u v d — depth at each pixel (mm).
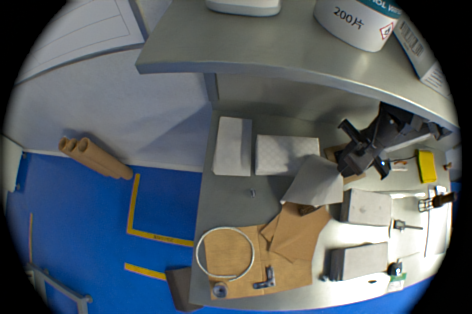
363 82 164
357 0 122
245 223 583
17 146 1433
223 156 630
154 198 1463
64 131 1058
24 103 668
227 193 609
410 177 600
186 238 1378
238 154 631
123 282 1271
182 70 186
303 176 519
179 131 972
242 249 558
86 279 1258
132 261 1325
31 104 691
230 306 510
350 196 535
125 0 293
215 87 537
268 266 541
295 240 552
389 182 599
